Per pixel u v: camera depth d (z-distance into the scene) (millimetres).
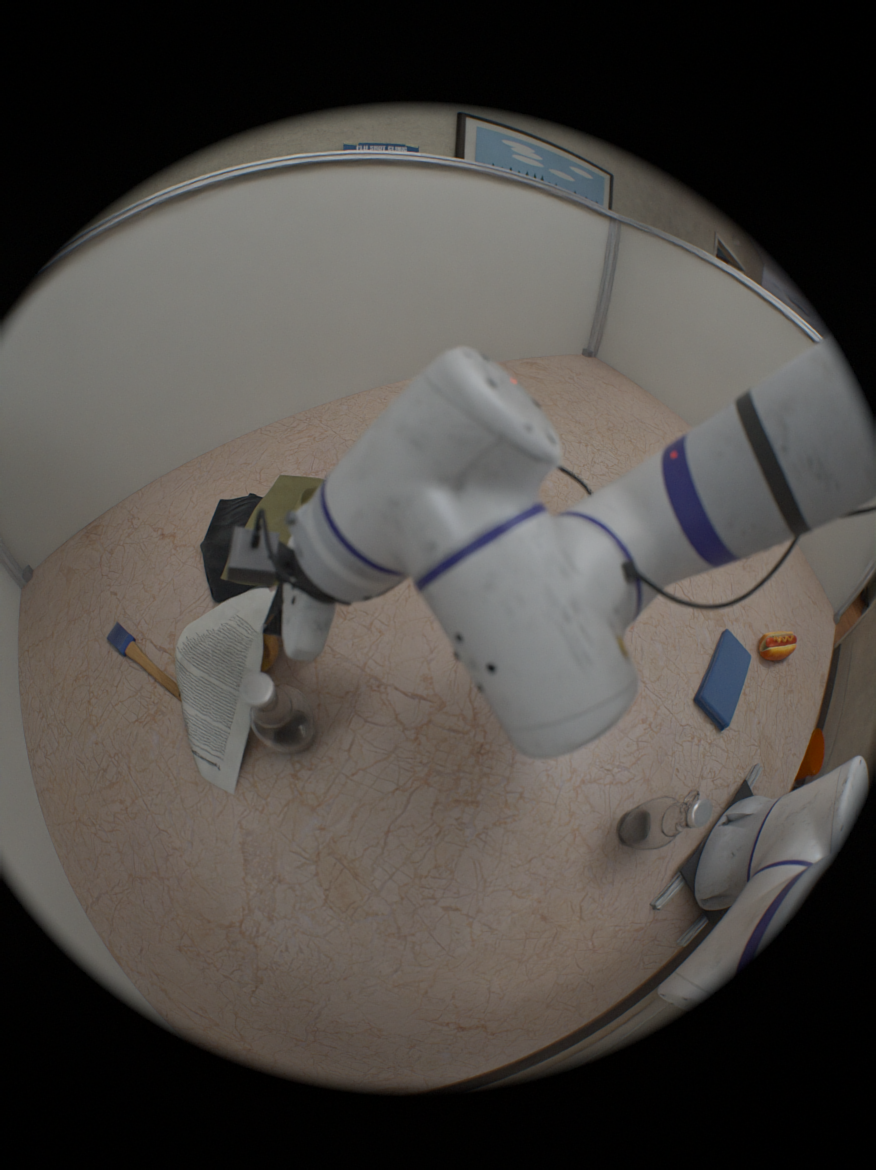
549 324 959
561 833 405
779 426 114
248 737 462
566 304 908
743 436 146
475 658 239
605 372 1065
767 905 95
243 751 452
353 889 367
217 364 613
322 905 352
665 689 505
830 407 64
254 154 243
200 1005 192
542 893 361
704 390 819
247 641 445
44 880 189
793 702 468
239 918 324
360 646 536
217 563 576
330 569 293
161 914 295
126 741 435
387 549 264
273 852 385
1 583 457
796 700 469
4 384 235
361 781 442
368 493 244
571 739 216
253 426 785
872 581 1515
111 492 654
